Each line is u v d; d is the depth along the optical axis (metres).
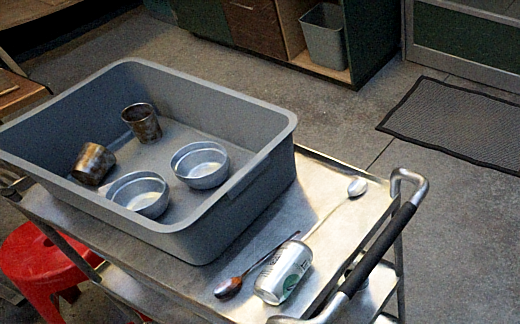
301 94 2.731
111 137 1.147
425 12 2.659
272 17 2.551
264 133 1.073
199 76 2.822
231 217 0.937
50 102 1.014
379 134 2.535
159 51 2.980
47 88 1.523
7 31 3.059
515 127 2.567
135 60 1.112
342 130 2.549
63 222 1.011
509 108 2.665
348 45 2.466
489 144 2.486
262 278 0.853
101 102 1.099
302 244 0.906
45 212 1.027
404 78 2.838
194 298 0.903
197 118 1.152
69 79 2.792
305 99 2.704
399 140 2.508
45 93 1.525
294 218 1.025
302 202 1.053
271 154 0.964
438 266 2.021
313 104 2.678
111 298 1.374
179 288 0.916
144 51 2.979
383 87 2.783
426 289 1.950
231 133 1.130
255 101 1.023
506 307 1.903
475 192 2.287
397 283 1.299
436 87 2.777
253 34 2.715
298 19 2.678
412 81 2.822
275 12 2.518
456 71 2.826
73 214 1.025
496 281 1.978
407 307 1.897
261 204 1.012
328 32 2.511
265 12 2.548
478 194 2.279
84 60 2.913
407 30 2.785
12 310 1.874
